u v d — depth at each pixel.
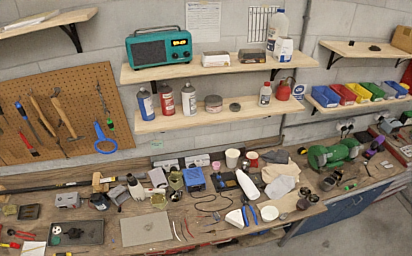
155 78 0.888
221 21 0.969
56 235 1.071
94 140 1.247
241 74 1.201
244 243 1.722
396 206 2.096
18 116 1.003
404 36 1.096
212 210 1.258
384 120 1.758
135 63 0.882
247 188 1.277
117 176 1.356
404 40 1.106
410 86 1.452
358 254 1.723
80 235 1.088
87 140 1.234
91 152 1.304
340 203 1.571
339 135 1.848
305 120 1.592
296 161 1.617
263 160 1.566
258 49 0.993
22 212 1.160
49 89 0.960
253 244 1.712
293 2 0.961
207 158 1.455
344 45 1.097
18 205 1.203
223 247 1.697
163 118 1.134
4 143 1.086
